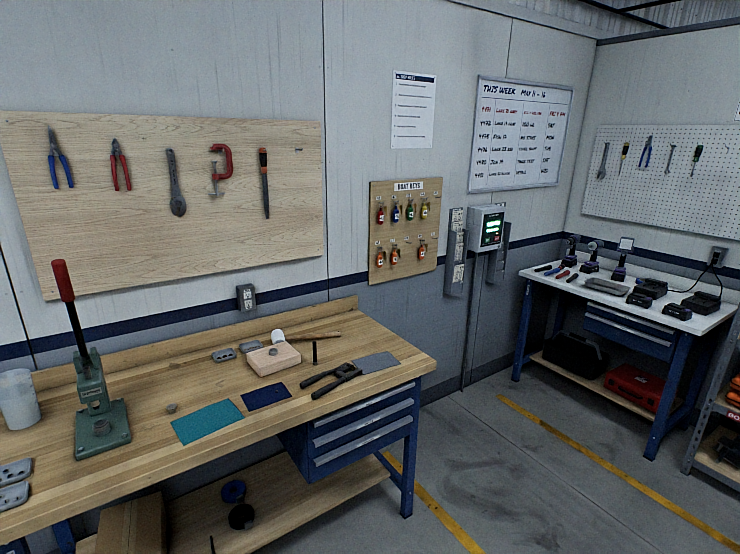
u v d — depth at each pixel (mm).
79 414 1338
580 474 2309
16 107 1252
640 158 2640
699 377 2542
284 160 1757
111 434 1254
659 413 2323
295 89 1718
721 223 2376
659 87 2530
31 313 1424
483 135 2418
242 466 2124
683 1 3277
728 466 2228
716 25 2256
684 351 2164
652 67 2542
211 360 1705
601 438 2586
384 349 1817
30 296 1408
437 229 2410
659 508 2107
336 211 2002
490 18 2198
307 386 1544
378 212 2103
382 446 1734
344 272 2136
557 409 2852
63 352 1513
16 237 1342
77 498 1062
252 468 2053
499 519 2030
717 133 2320
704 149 2381
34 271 1395
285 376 1604
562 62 2637
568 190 3104
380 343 1868
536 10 2380
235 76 1573
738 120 2255
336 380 1585
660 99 2537
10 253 1345
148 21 1374
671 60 2457
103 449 1210
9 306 1383
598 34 2745
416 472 2301
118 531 1562
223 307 1815
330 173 1924
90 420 1312
